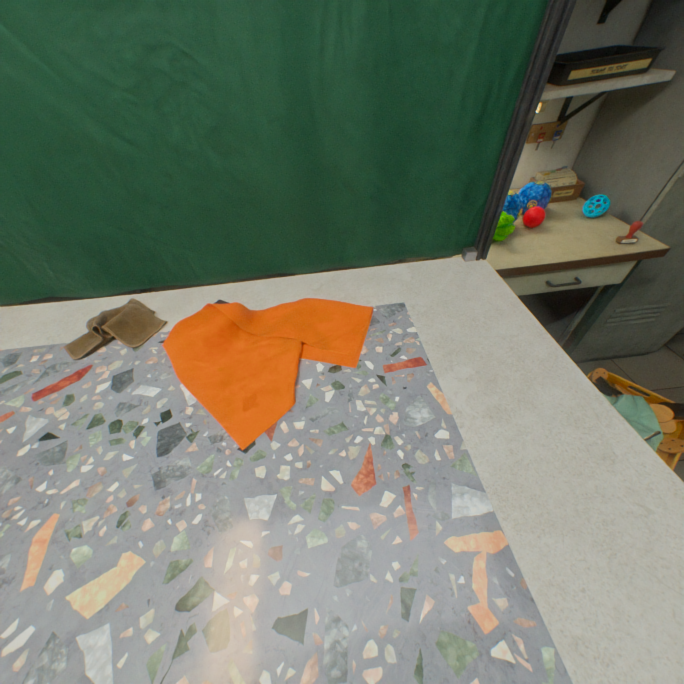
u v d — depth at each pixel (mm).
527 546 390
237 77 549
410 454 476
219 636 346
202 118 583
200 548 403
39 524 436
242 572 384
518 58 583
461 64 576
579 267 1031
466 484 442
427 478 450
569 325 1488
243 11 495
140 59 521
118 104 554
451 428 502
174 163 620
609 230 1122
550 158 1363
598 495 427
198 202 677
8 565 407
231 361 623
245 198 692
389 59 556
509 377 568
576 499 425
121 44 507
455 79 590
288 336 645
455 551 388
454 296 736
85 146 597
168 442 509
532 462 461
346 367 600
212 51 527
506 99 623
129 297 797
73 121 570
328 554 392
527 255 1043
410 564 381
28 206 645
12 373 631
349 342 642
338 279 806
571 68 968
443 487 440
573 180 1285
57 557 408
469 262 831
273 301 756
